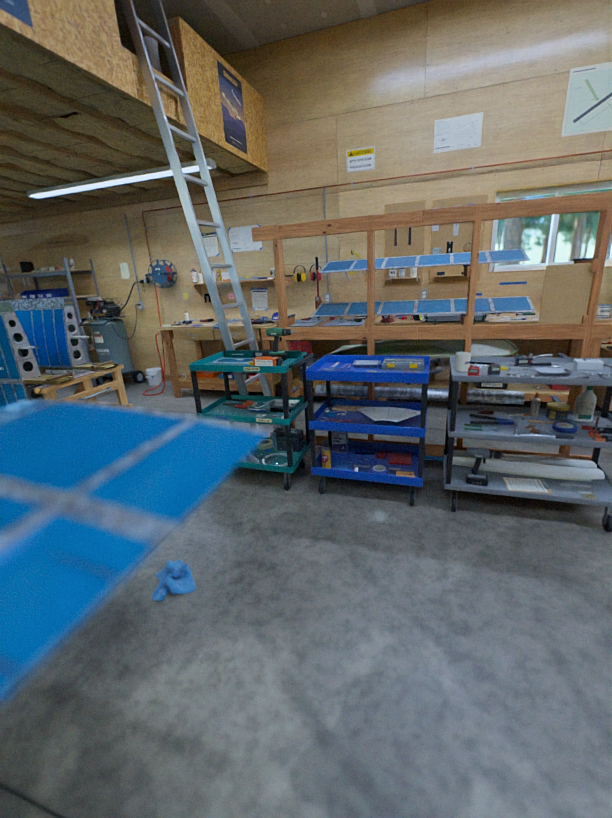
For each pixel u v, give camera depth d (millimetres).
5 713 1318
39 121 2686
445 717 1234
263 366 2327
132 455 725
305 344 4090
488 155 3658
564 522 2128
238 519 2330
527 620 1555
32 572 449
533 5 3222
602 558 1854
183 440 792
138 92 2439
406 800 1043
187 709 1302
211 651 1505
